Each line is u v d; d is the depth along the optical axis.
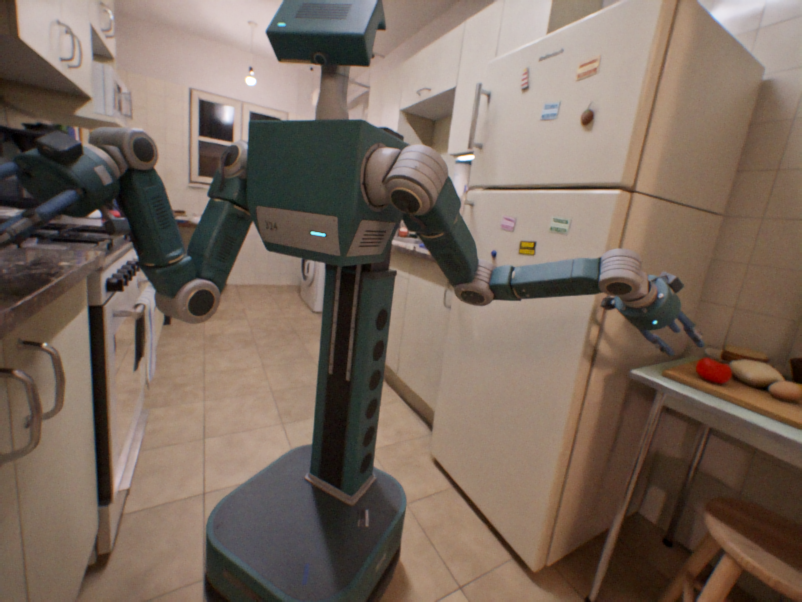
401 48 3.182
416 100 2.331
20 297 0.456
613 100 0.871
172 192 3.723
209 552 0.825
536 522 1.058
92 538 0.875
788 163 1.067
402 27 2.891
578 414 0.986
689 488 1.216
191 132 3.700
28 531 0.549
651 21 0.799
